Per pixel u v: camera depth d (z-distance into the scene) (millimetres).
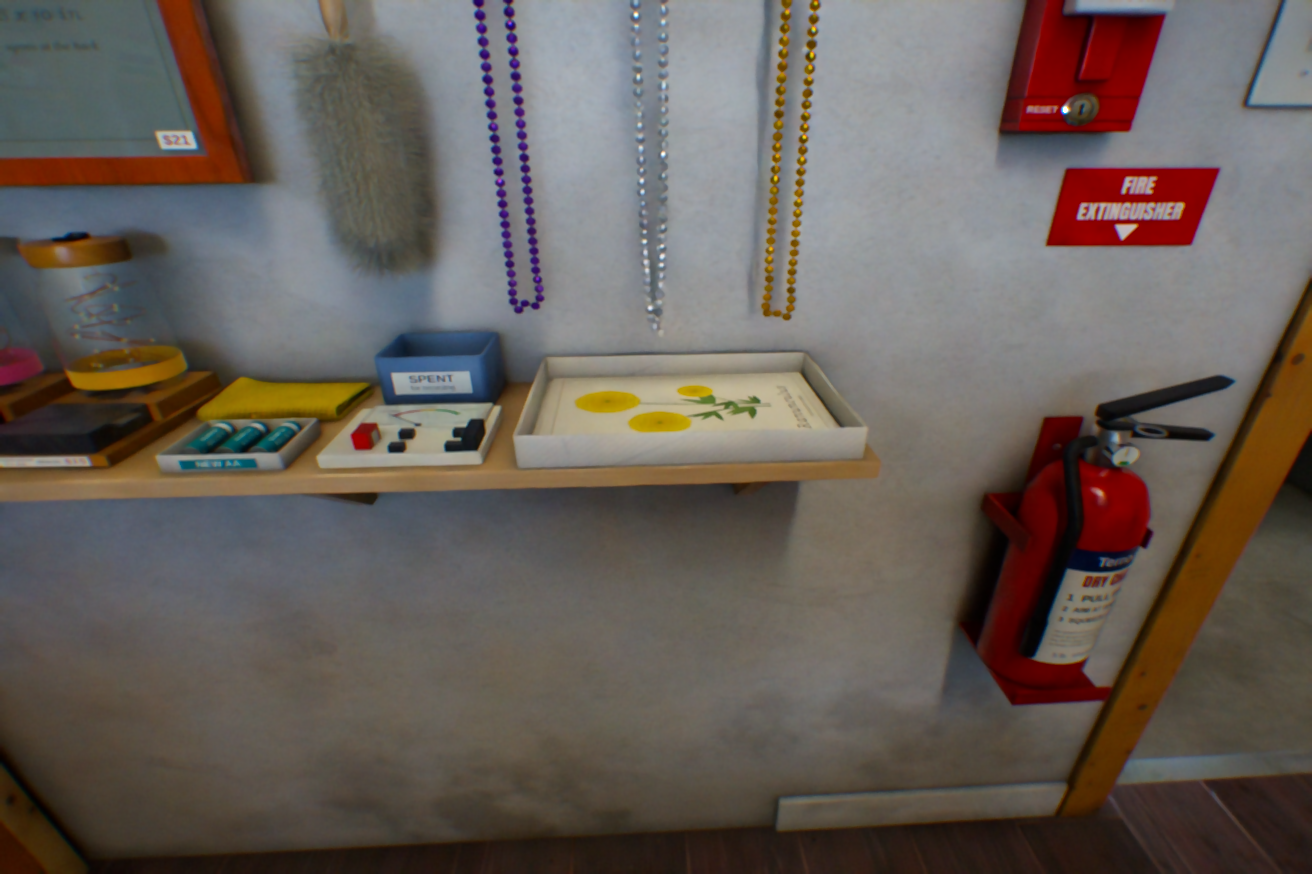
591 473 468
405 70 501
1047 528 640
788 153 546
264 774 904
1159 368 666
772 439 465
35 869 877
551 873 966
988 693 903
